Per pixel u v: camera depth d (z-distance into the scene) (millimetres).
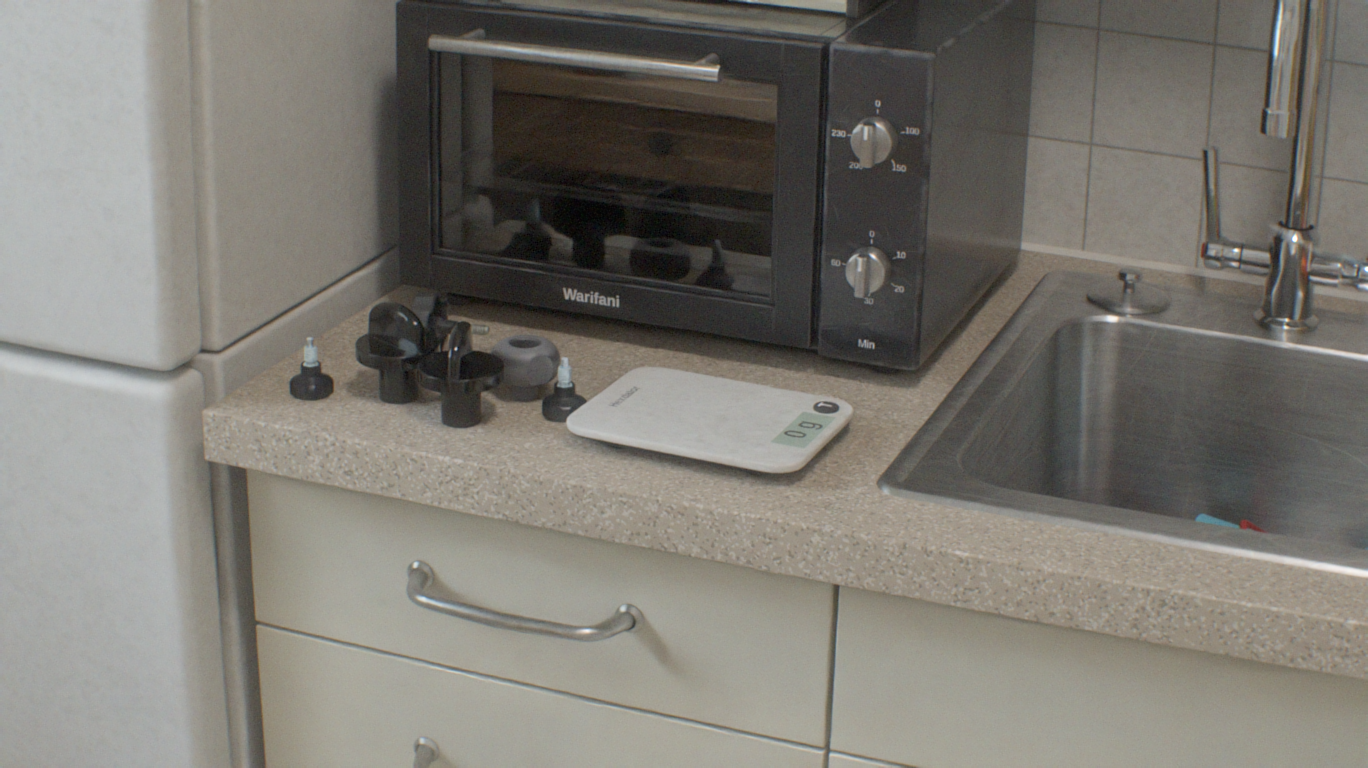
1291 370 1794
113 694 1734
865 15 1697
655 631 1588
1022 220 1921
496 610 1633
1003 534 1461
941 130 1635
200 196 1628
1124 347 1842
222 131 1623
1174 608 1392
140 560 1677
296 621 1707
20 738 1792
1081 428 1862
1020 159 1881
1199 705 1451
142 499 1657
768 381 1699
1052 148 1966
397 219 1893
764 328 1704
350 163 1805
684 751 1612
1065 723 1492
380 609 1673
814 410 1600
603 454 1569
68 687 1751
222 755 1753
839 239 1661
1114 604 1407
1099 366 1850
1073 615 1420
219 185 1631
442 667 1672
